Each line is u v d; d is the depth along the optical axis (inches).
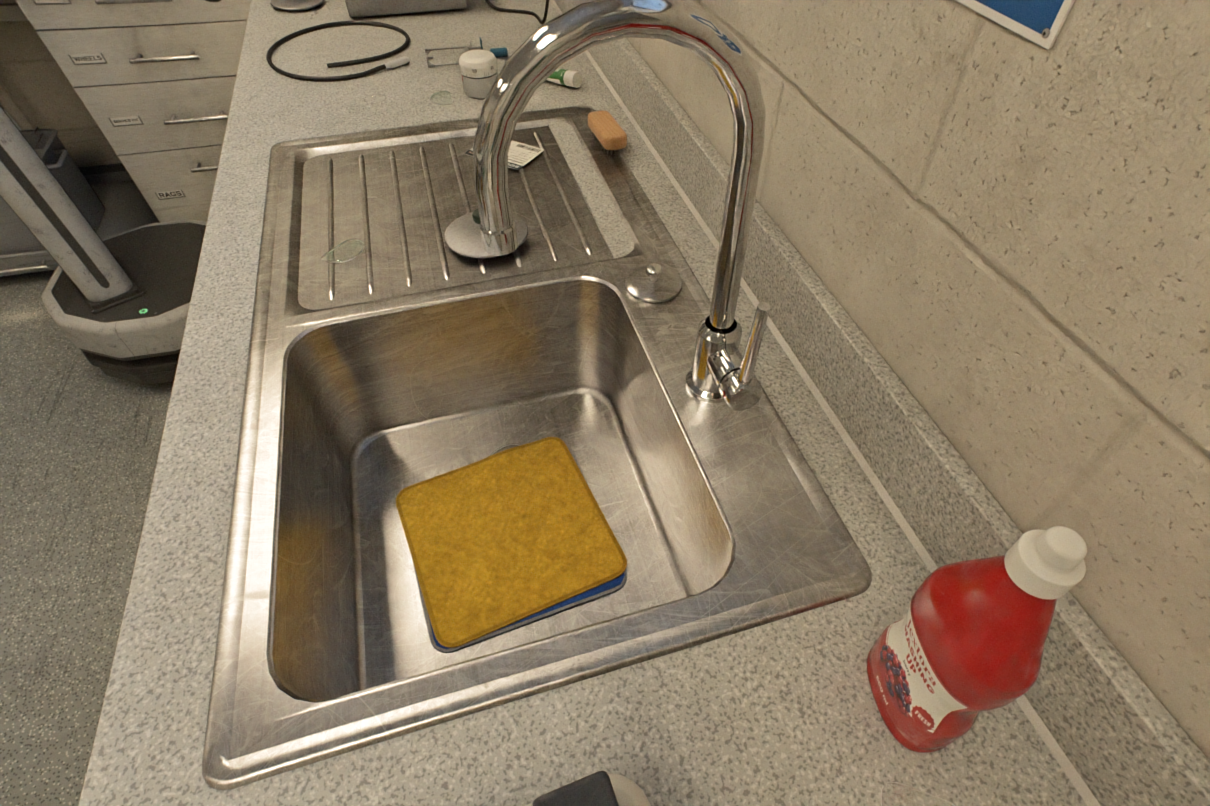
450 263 31.66
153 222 90.76
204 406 25.14
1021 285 16.30
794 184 25.77
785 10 23.70
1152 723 14.80
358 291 30.14
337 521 27.80
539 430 33.81
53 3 65.75
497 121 15.61
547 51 14.79
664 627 19.60
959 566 14.52
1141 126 12.81
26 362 75.65
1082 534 16.18
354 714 17.80
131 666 18.65
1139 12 12.46
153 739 17.42
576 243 32.92
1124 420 14.45
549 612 27.24
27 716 50.75
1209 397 12.69
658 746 17.51
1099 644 15.96
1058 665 16.90
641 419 30.04
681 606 20.05
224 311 28.82
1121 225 13.58
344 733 17.42
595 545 29.28
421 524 29.81
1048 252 15.36
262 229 32.80
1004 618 12.94
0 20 83.12
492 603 27.37
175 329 67.94
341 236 33.00
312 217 34.09
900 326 21.31
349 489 30.72
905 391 21.47
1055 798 16.90
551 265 31.68
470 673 18.59
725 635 19.53
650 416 28.54
